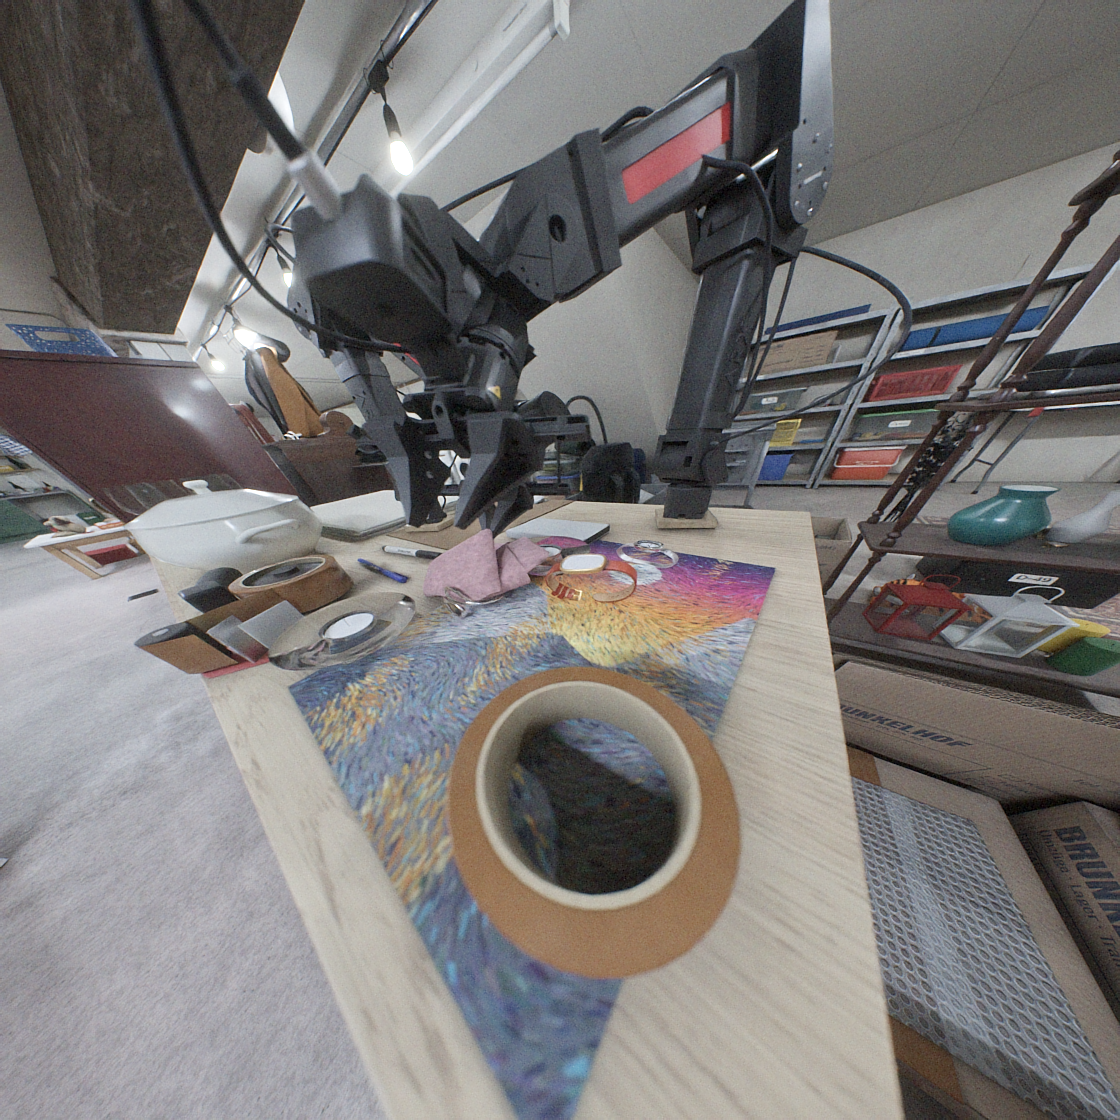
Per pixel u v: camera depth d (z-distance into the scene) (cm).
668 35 88.0
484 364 17.4
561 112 106.0
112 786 83.2
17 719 111.7
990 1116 26.2
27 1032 46.9
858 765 51.7
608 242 18.4
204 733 96.5
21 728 107.2
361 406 42.4
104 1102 41.0
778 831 11.6
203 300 197.3
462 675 20.7
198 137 80.4
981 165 157.0
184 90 70.1
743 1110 7.1
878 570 141.3
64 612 201.5
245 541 38.4
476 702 18.5
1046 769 39.0
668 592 27.6
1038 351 47.4
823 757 13.8
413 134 105.5
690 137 18.3
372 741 16.8
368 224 9.8
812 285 229.9
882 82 108.7
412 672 21.6
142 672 130.2
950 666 89.4
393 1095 7.7
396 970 9.5
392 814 13.3
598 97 102.5
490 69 87.3
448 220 15.2
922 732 45.3
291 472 221.3
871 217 192.3
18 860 69.0
